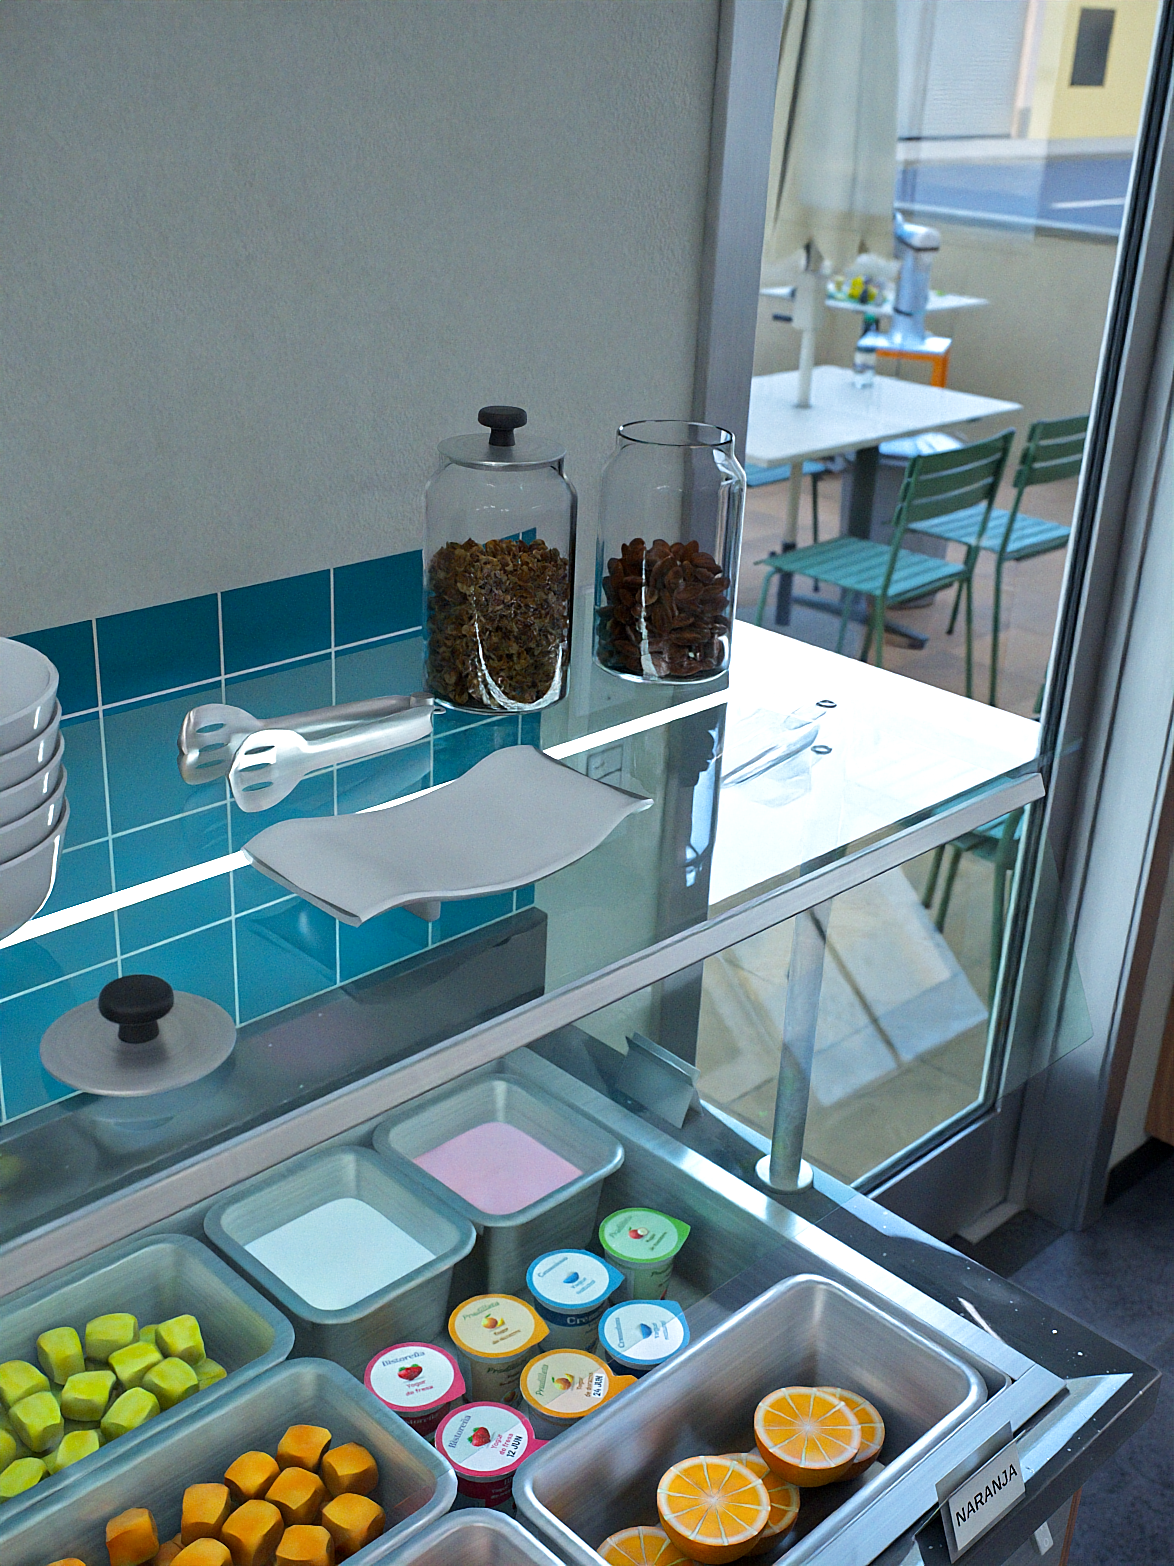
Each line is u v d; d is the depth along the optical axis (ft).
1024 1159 9.283
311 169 3.897
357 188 3.998
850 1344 4.206
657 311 4.821
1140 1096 9.365
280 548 4.169
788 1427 3.903
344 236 4.015
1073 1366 4.000
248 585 4.137
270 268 3.903
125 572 3.889
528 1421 3.903
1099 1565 7.234
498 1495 3.812
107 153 3.548
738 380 5.076
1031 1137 9.211
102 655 3.908
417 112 4.049
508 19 4.148
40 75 3.402
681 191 4.738
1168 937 8.926
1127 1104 9.268
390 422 4.283
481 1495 3.801
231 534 4.057
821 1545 3.510
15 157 3.418
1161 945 8.894
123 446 3.785
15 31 3.341
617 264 4.656
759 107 4.773
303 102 3.829
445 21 4.024
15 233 3.466
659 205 4.696
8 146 3.401
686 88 4.629
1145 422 7.719
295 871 2.820
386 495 4.347
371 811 3.092
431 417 4.370
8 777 2.461
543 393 4.615
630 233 4.653
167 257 3.716
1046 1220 9.312
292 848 2.879
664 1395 3.924
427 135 4.089
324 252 3.990
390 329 4.192
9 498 3.636
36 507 3.686
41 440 3.645
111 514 3.817
